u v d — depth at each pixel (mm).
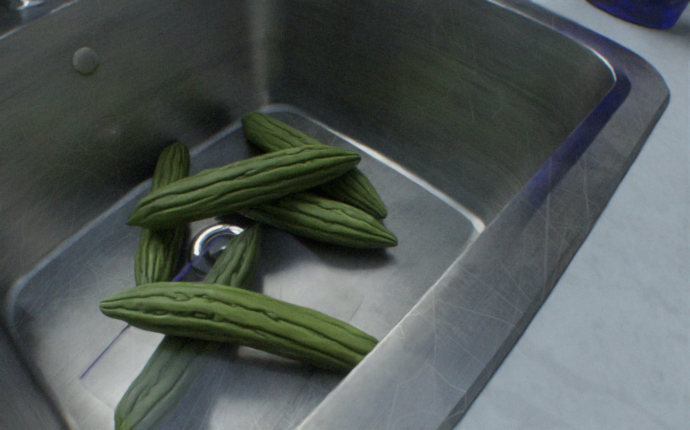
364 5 271
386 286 312
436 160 334
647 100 167
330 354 249
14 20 209
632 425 101
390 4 257
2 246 286
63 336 294
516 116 254
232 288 239
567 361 109
